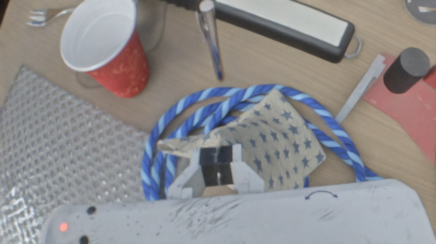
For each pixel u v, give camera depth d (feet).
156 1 1.081
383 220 0.526
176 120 1.039
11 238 0.683
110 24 0.811
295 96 1.168
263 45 1.196
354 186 0.569
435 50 1.433
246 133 0.772
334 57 1.203
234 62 1.147
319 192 0.544
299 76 1.217
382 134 1.273
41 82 0.846
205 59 1.113
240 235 0.454
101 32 0.805
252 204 0.498
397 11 1.416
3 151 0.727
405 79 1.194
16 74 0.791
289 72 1.208
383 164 1.250
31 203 0.759
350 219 0.516
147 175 0.935
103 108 0.945
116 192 0.914
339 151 1.175
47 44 0.872
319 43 1.166
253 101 1.125
